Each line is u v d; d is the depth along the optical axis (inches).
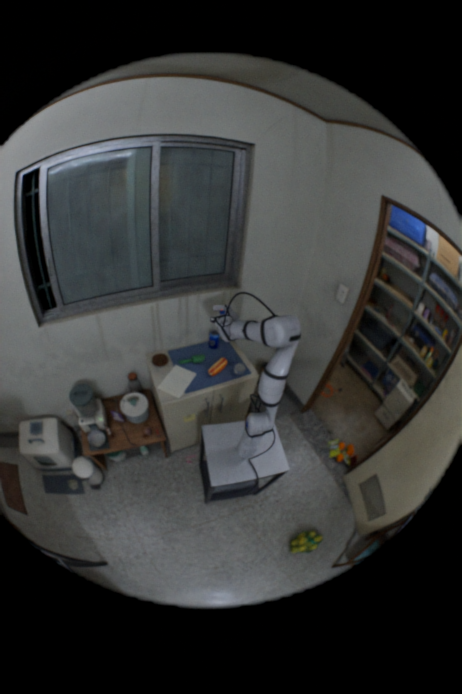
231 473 36.80
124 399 57.40
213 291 55.89
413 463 25.14
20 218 26.91
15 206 24.10
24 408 50.43
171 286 54.44
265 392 29.56
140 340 55.39
